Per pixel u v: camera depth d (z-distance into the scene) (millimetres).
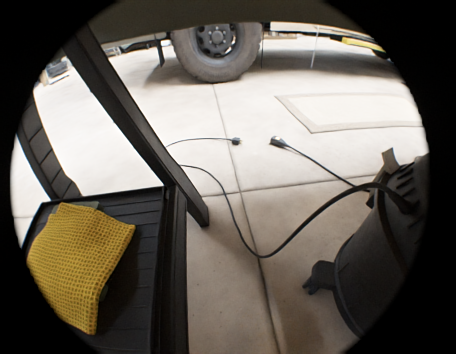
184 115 1228
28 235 336
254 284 483
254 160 851
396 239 210
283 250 545
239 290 474
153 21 467
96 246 292
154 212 376
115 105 284
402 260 191
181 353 237
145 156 366
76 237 294
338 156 841
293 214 633
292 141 943
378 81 1727
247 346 383
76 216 326
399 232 209
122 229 330
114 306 253
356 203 645
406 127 1030
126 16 441
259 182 750
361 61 2457
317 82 1620
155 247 309
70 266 261
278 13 493
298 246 550
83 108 1523
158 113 1280
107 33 463
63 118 1417
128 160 908
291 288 468
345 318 337
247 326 413
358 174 750
